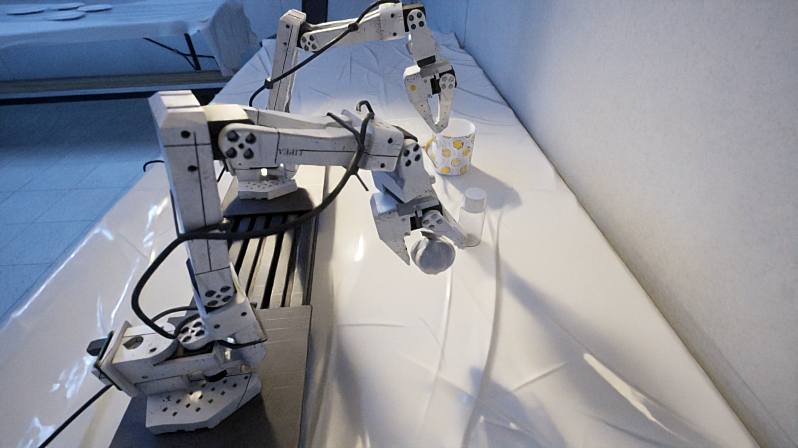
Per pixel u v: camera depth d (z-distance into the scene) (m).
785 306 0.316
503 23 0.985
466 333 0.434
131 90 2.075
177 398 0.318
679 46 0.415
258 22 3.002
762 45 0.325
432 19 2.219
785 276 0.315
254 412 0.322
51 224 1.817
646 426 0.348
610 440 0.342
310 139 0.239
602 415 0.359
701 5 0.384
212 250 0.241
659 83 0.447
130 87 2.073
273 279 0.484
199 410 0.310
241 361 0.328
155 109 0.205
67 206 1.934
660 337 0.411
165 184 0.692
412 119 0.908
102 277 0.512
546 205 0.618
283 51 0.455
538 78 0.784
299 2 2.926
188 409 0.311
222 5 2.273
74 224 1.813
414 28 0.445
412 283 0.497
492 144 0.802
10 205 1.952
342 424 0.357
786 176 0.311
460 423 0.355
